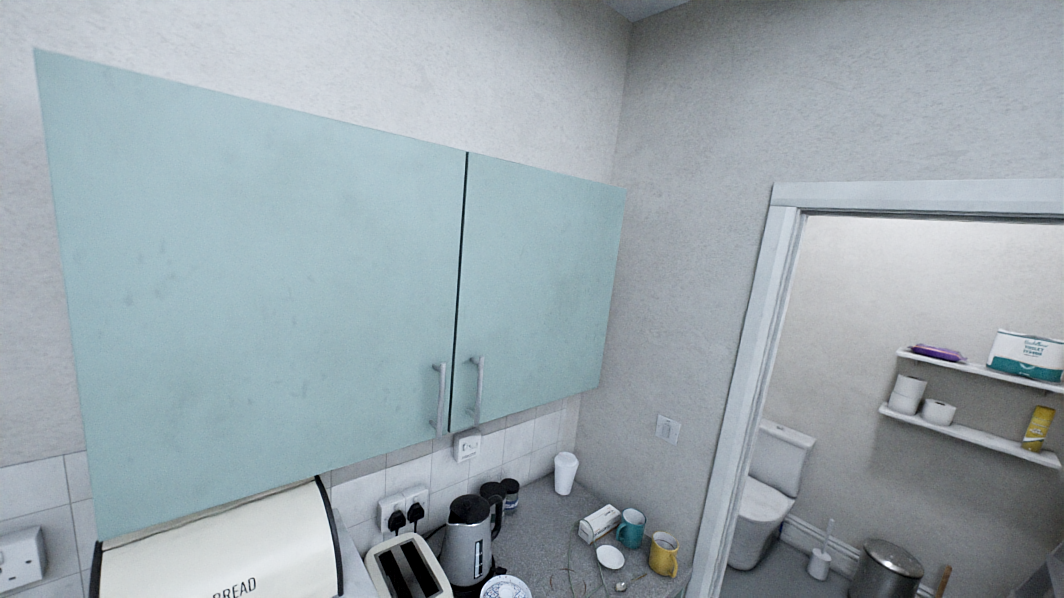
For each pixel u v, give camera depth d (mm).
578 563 1225
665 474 1414
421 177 718
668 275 1364
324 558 753
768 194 1117
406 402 798
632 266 1473
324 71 838
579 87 1320
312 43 814
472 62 1052
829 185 997
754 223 1148
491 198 827
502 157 1179
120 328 501
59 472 699
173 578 631
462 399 892
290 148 578
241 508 752
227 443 606
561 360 1094
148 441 543
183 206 515
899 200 901
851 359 2348
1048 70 747
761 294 1130
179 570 641
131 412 525
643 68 1395
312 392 673
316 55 823
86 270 471
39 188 622
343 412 716
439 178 741
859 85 955
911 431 2166
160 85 478
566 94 1290
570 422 1696
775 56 1086
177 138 498
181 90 491
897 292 2179
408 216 718
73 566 738
